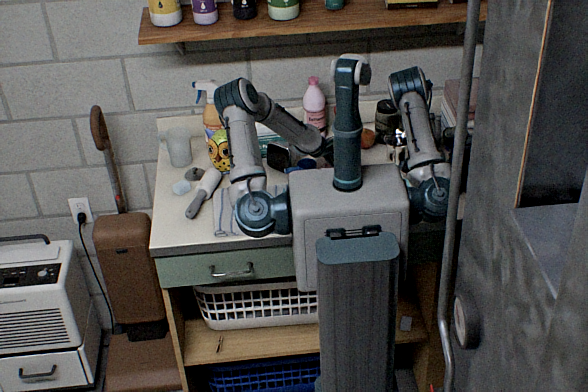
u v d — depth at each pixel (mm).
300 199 1644
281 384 2865
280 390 2815
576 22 854
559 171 983
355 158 1615
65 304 2558
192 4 2167
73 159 2614
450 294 2428
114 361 2891
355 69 1490
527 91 934
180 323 2507
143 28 2184
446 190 1716
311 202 1634
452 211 1250
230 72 2480
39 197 2692
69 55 2380
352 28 2187
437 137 2203
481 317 1234
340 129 1569
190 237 2160
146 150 2626
